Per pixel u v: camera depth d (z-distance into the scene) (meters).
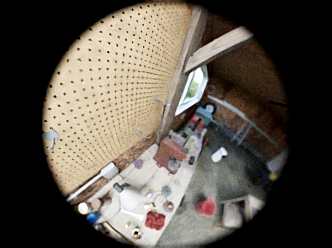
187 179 0.652
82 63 0.078
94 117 0.181
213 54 0.302
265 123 2.007
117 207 0.301
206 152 2.068
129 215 0.285
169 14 0.119
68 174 0.119
